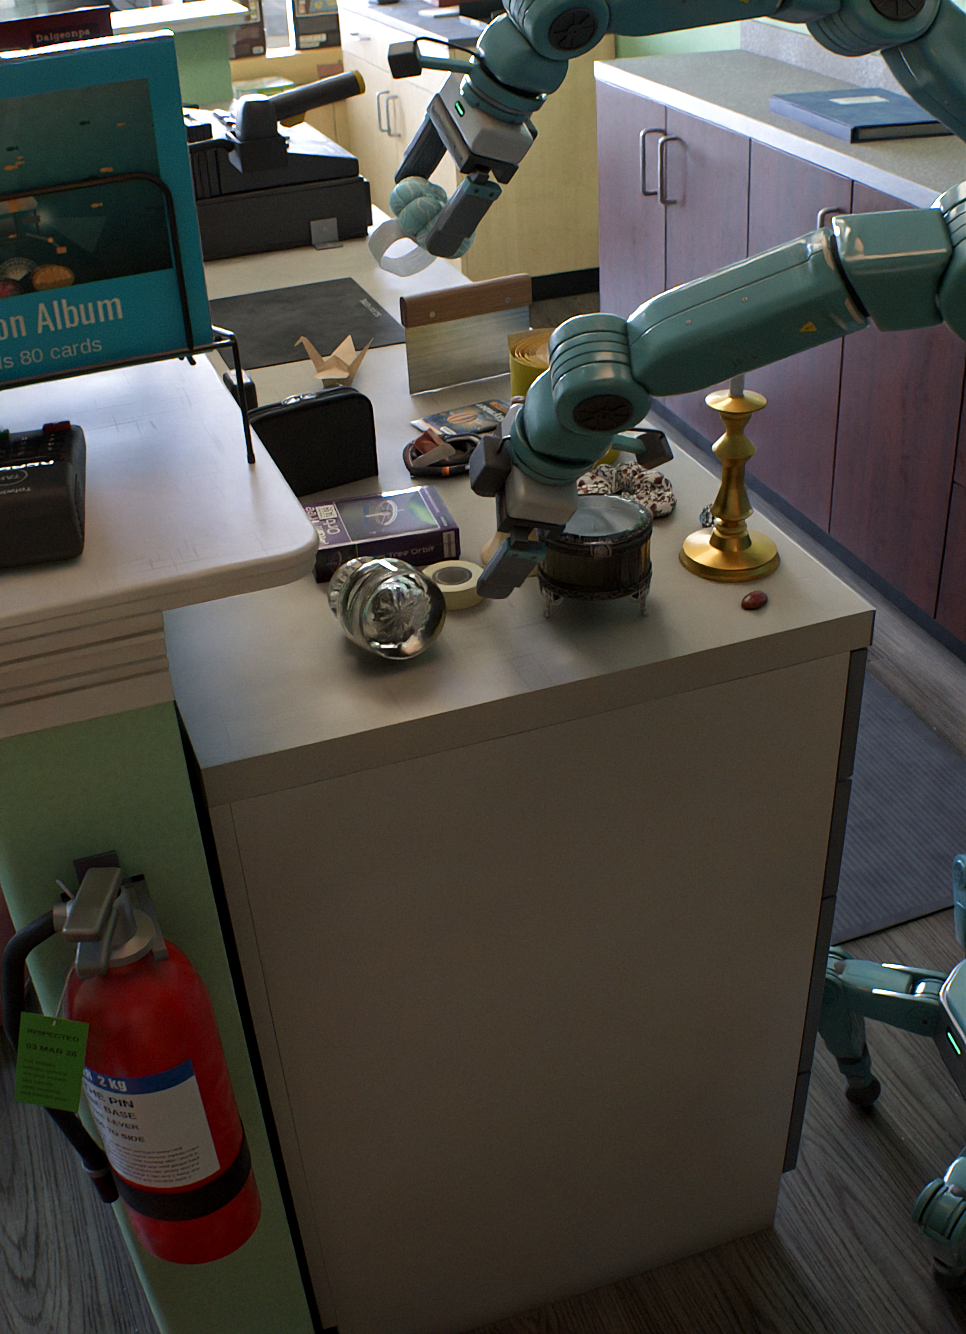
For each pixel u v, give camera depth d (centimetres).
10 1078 199.3
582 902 131.5
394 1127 139.2
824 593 127.7
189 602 95.3
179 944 114.2
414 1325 159.1
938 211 93.9
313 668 121.4
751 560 130.4
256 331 189.9
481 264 444.5
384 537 132.6
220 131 222.0
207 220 214.4
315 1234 144.2
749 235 299.1
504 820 123.2
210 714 116.4
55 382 122.8
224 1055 111.2
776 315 95.7
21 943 101.1
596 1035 142.0
